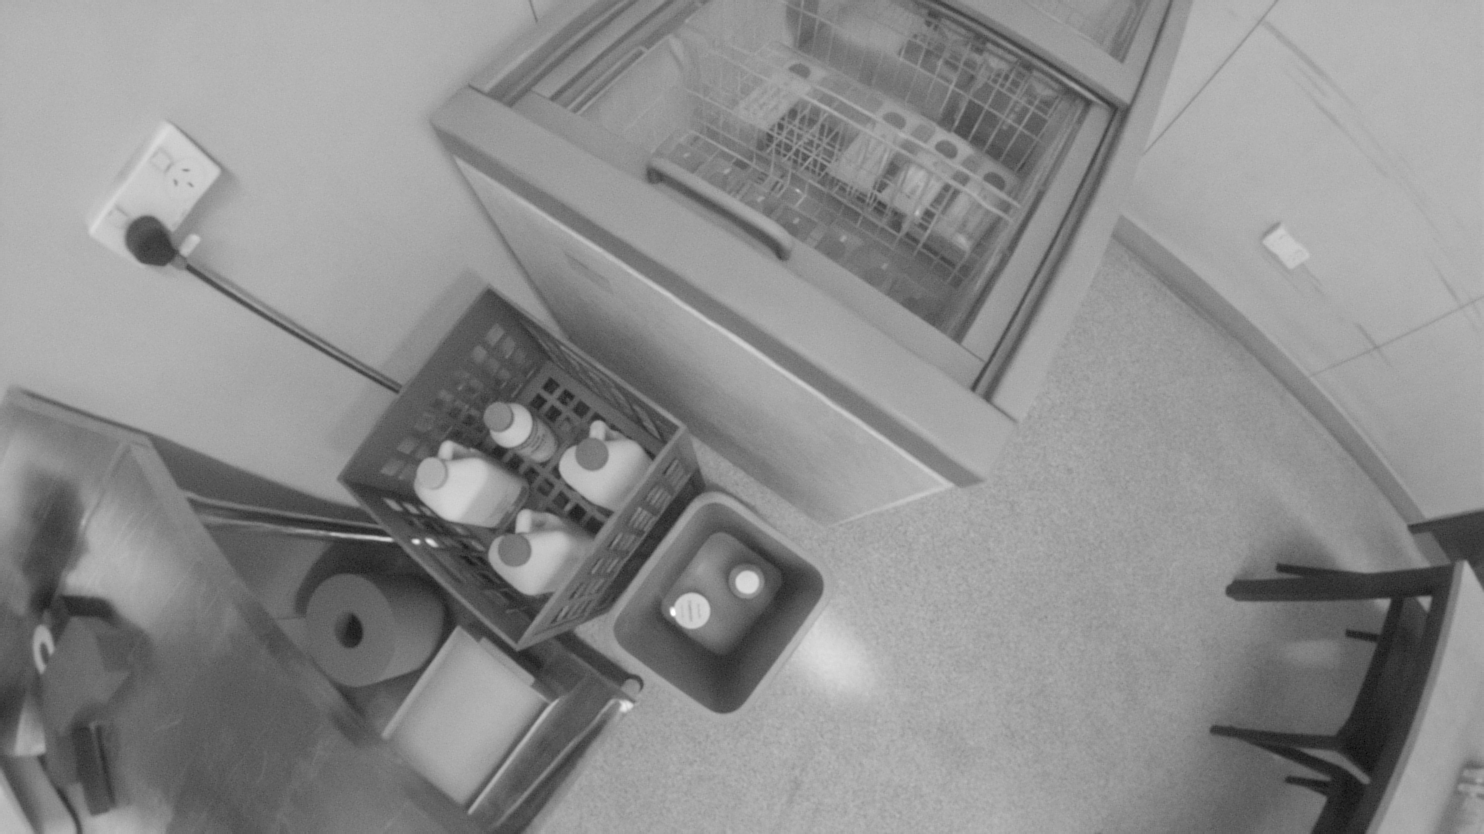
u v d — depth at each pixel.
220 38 0.320
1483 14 0.295
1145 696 1.171
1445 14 0.380
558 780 0.573
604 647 1.207
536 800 0.505
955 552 1.269
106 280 0.338
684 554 1.082
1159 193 1.260
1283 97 0.814
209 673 0.353
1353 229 0.884
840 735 1.163
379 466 0.754
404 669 0.869
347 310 0.664
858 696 1.186
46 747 0.278
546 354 1.000
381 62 0.488
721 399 0.790
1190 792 1.093
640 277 0.565
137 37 0.251
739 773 1.139
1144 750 1.134
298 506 0.766
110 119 0.269
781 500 1.297
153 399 0.446
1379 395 1.103
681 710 1.175
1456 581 0.537
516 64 0.560
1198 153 1.085
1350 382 1.169
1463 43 0.382
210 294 0.461
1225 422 1.358
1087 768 1.129
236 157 0.407
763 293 0.486
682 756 1.148
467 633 0.953
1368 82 0.629
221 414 0.549
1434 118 0.545
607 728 0.822
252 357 0.556
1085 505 1.298
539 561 0.734
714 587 1.240
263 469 0.660
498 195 0.619
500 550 0.706
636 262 0.531
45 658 0.315
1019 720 1.167
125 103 0.275
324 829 0.326
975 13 0.613
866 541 1.275
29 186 0.225
